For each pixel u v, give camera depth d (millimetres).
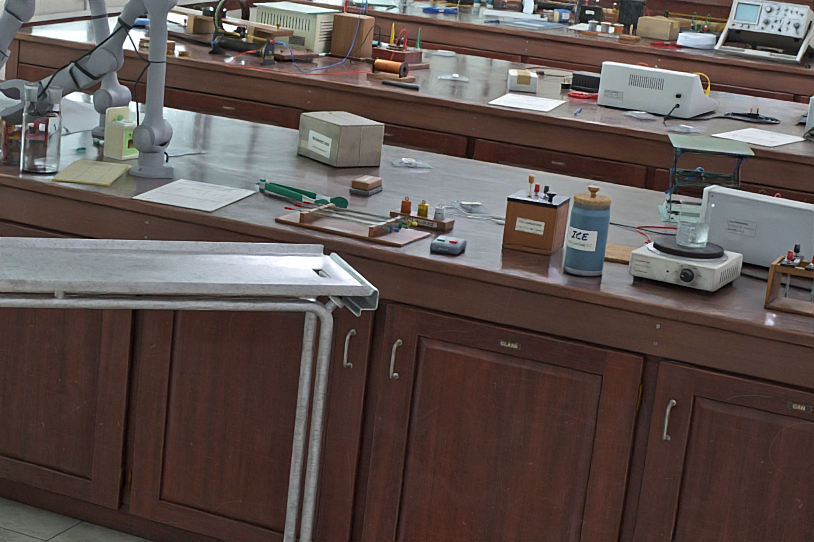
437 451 4295
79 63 4867
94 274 3768
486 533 4275
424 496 4332
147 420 4659
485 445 4235
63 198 4671
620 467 4093
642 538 4099
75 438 4773
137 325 4646
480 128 6542
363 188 4834
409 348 4280
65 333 4727
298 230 4380
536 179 5240
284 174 5017
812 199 6035
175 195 4633
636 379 4038
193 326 4543
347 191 4866
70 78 4873
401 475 4353
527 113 6432
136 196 4585
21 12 5410
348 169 5159
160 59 4787
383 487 4380
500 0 9974
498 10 9691
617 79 6653
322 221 4458
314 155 5247
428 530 4344
